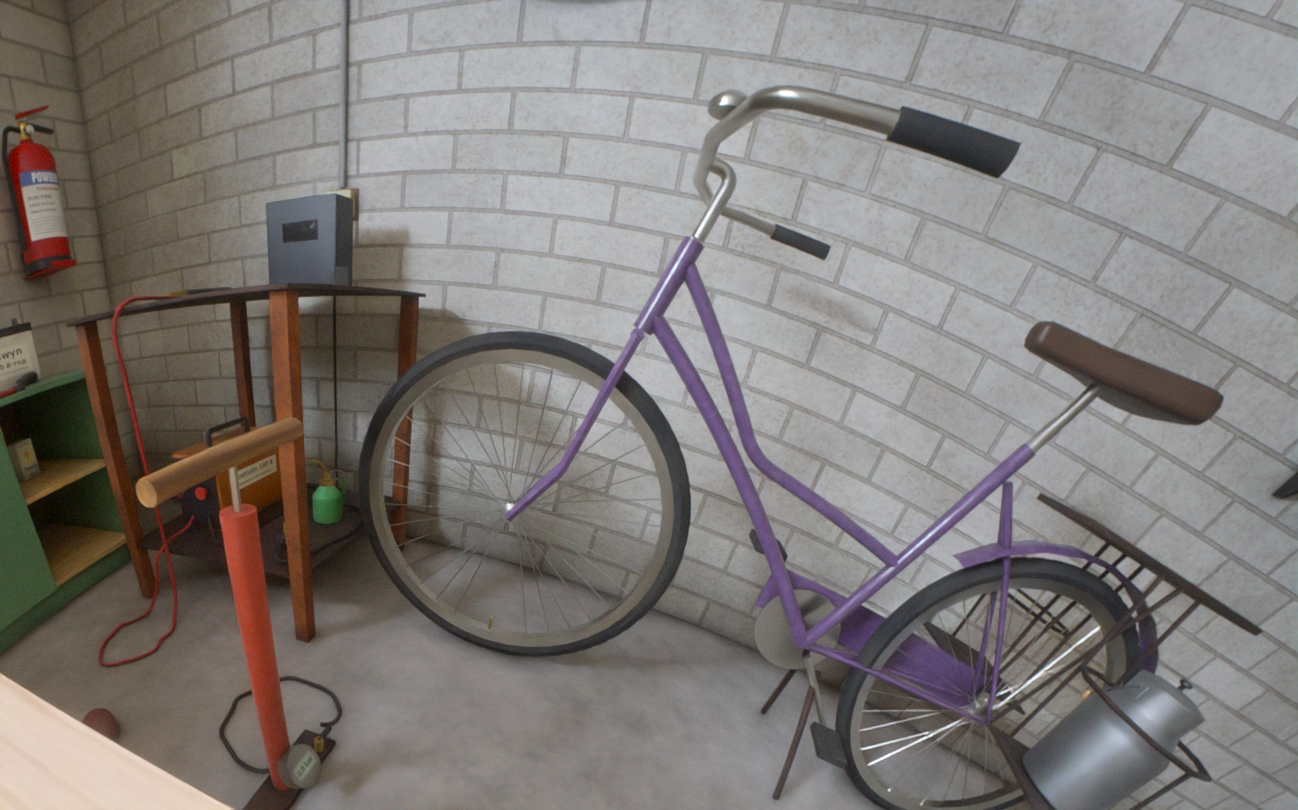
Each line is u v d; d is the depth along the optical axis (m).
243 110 0.662
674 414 0.935
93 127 0.725
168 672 1.072
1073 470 0.452
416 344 1.003
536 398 1.064
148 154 0.785
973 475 0.608
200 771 0.892
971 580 0.493
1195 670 0.433
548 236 0.748
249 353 1.166
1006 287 0.352
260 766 0.904
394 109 0.607
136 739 0.938
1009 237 0.300
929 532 0.504
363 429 1.322
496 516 1.362
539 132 0.569
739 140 0.433
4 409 1.108
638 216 0.636
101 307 1.200
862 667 0.714
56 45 0.509
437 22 0.435
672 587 1.259
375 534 1.048
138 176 0.843
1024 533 0.596
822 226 0.475
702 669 1.163
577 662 1.141
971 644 0.834
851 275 0.510
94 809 0.310
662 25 0.331
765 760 0.961
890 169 0.340
